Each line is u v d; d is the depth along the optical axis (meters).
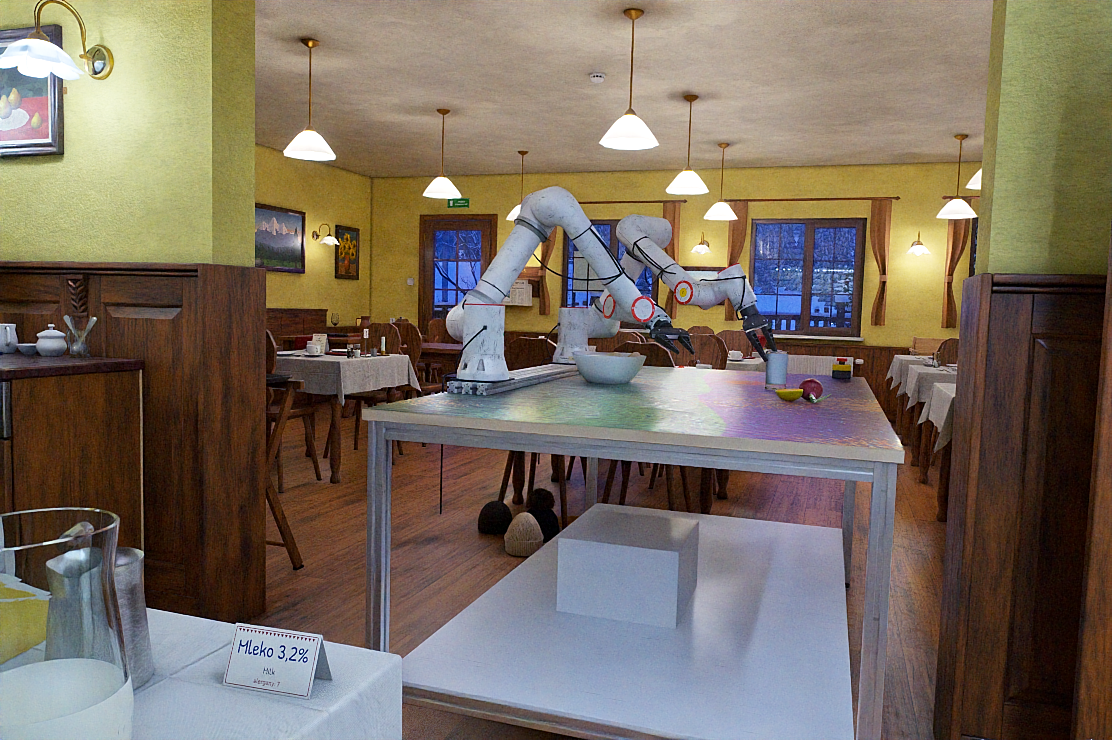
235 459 2.706
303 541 3.762
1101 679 1.578
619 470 5.640
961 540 1.900
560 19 4.549
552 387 2.507
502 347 2.324
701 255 9.221
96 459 2.468
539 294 9.862
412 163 9.374
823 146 7.757
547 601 2.437
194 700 0.722
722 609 2.414
